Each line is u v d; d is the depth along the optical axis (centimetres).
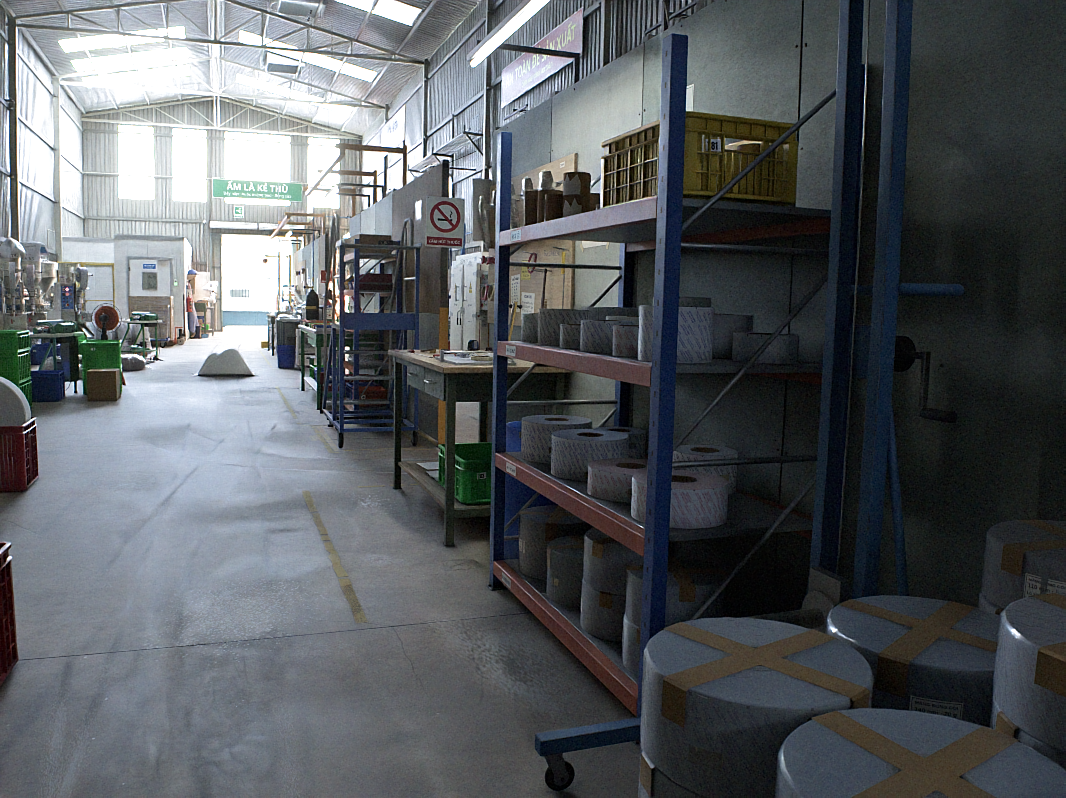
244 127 2730.1
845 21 185.1
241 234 2753.7
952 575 197.8
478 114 1568.1
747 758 107.7
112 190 2620.1
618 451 289.8
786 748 96.2
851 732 99.5
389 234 856.9
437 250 668.1
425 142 1936.2
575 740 200.0
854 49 185.3
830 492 196.5
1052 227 171.2
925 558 205.7
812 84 242.1
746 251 217.7
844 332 192.7
